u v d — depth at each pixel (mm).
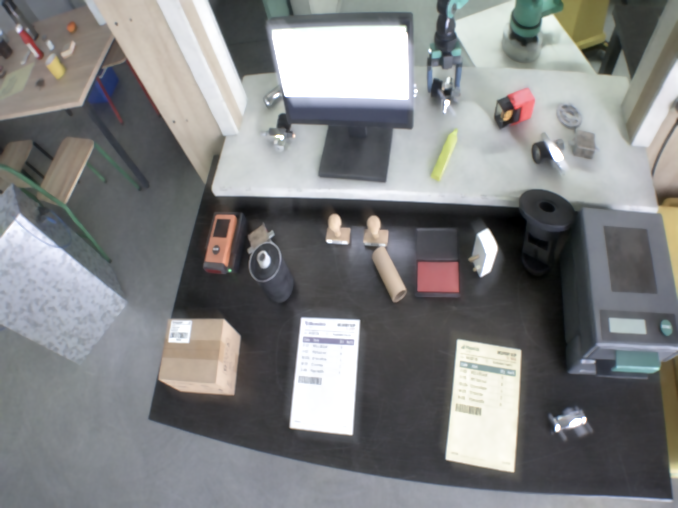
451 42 885
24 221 1508
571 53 1210
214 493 1713
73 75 1948
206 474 1753
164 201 2432
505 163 898
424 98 1016
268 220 1069
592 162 852
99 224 2495
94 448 1903
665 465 660
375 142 975
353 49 754
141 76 979
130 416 1934
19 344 2275
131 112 2866
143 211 2443
